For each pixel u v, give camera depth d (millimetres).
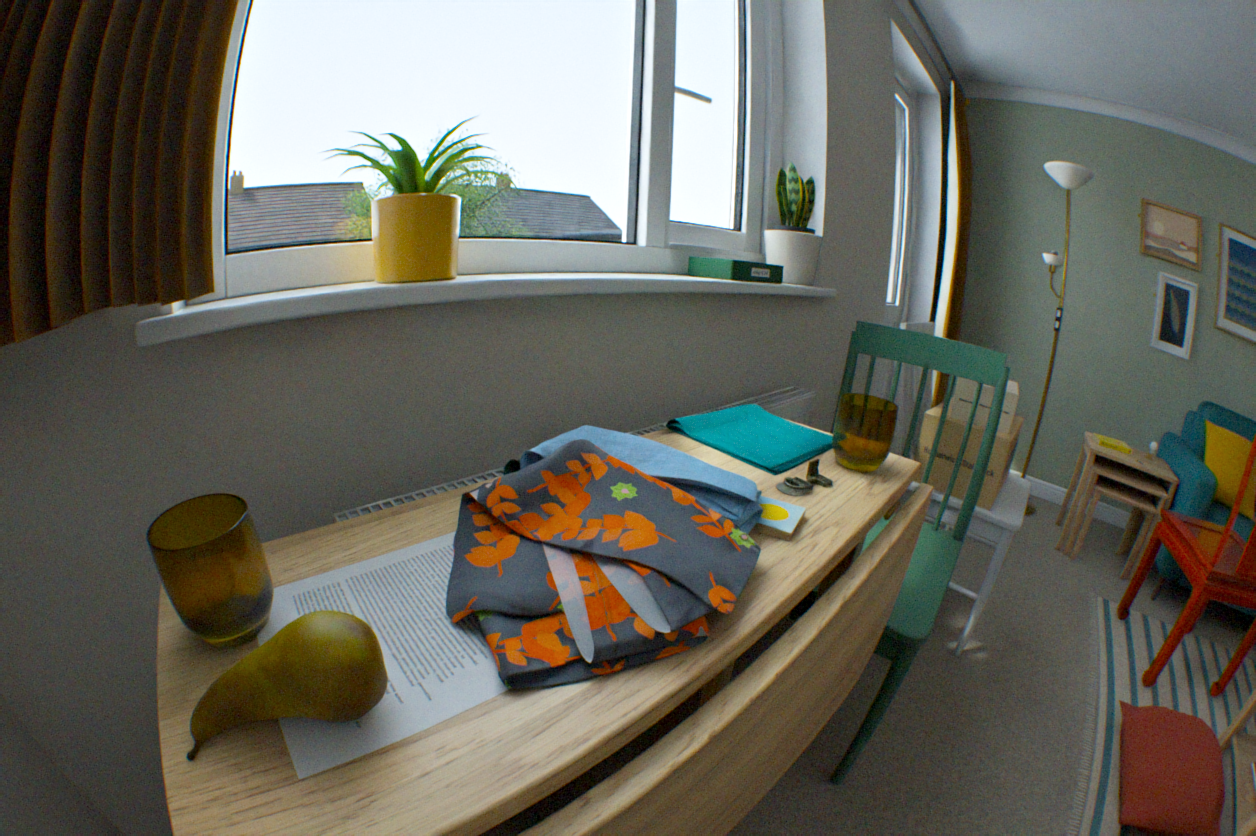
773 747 398
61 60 120
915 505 538
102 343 293
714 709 274
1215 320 1063
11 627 218
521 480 393
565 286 617
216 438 407
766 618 322
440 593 330
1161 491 1152
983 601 1051
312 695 183
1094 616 1132
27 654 233
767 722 335
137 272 243
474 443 637
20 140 109
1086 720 751
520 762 206
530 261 759
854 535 427
